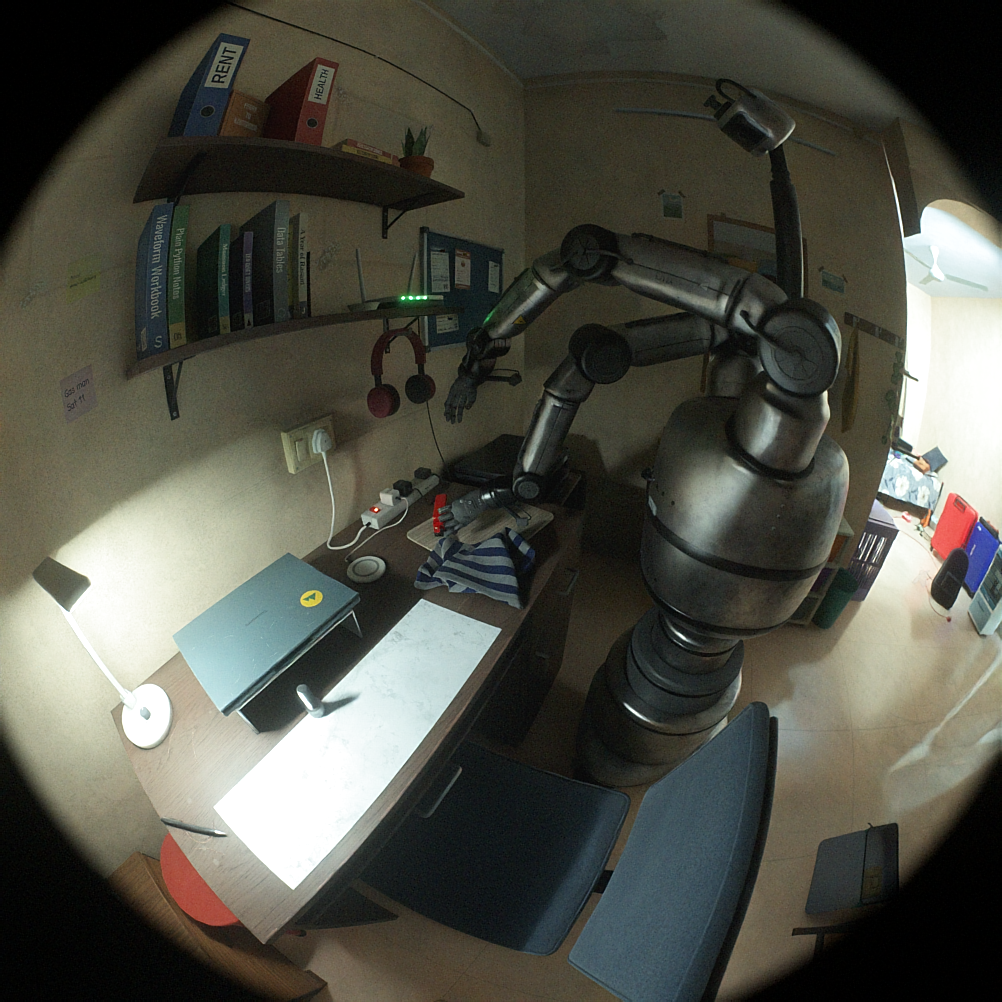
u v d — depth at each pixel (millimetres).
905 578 1462
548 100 1063
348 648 580
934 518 1842
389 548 861
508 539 831
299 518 801
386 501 970
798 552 420
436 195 716
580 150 1184
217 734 355
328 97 296
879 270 744
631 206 1247
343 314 564
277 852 213
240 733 374
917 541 1805
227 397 561
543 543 887
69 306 167
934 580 1201
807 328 269
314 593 569
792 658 1234
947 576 1028
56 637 190
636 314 1485
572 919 285
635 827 387
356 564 782
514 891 353
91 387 270
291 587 576
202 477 541
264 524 705
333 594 572
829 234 831
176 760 272
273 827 249
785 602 466
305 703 428
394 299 720
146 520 427
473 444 1532
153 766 233
